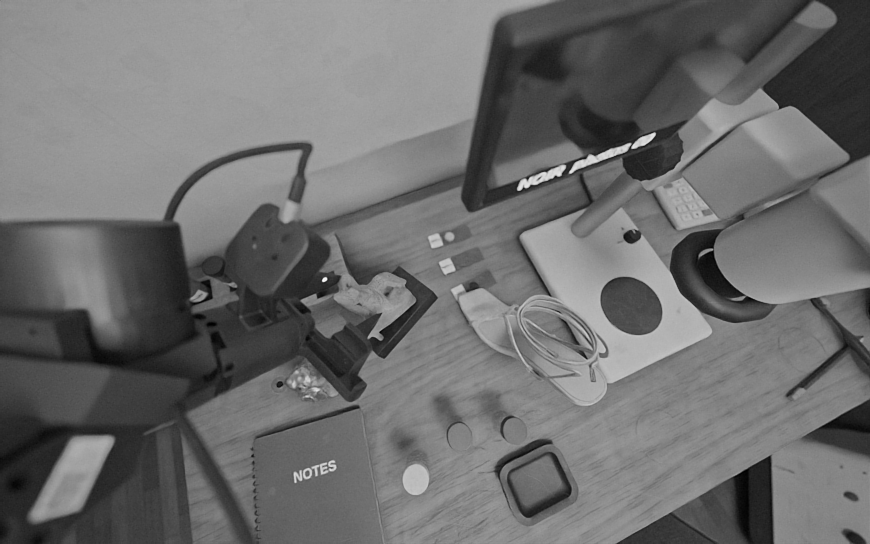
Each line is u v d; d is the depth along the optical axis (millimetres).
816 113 535
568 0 102
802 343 437
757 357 430
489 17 309
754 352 432
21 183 277
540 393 413
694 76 155
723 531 951
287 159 369
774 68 205
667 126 197
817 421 401
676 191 511
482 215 513
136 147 288
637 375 421
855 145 507
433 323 447
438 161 490
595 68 121
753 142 215
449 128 432
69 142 262
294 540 346
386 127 385
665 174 278
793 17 142
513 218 511
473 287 465
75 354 109
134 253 123
